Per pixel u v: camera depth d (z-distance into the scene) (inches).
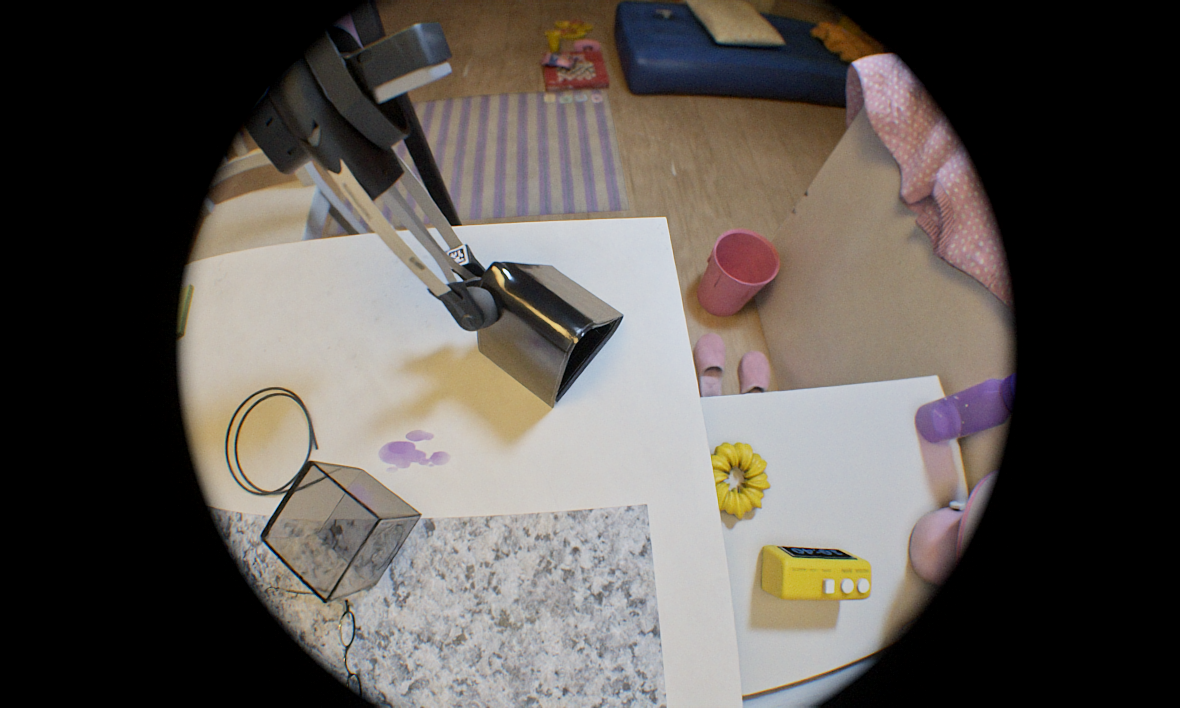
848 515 18.81
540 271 13.91
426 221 53.26
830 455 20.06
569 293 13.38
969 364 20.25
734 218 55.59
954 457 20.06
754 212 56.25
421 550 12.15
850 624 16.62
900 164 23.90
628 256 17.09
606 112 63.86
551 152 59.38
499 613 11.52
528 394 14.46
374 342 15.06
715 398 21.15
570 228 17.59
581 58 68.57
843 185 30.97
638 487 13.29
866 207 28.54
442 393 14.35
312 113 7.11
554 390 13.14
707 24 61.72
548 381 12.98
